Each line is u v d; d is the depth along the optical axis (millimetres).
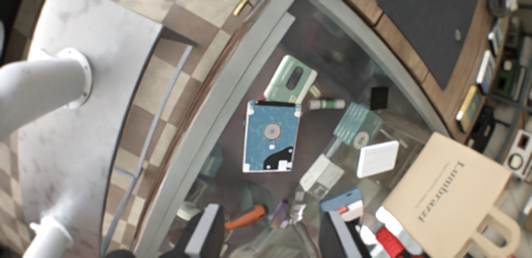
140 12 921
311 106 284
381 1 267
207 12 1021
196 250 65
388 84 483
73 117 339
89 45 307
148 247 324
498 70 1124
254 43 280
